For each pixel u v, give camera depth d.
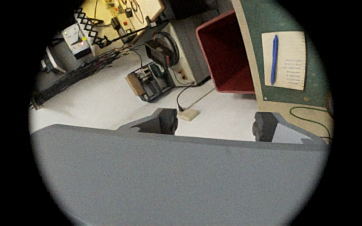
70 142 0.051
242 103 0.704
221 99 0.847
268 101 0.418
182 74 1.223
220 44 0.617
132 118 1.312
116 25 1.020
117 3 0.987
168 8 1.474
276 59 0.315
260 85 0.408
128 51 1.351
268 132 0.077
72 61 1.099
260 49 0.339
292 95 0.342
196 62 1.156
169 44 1.031
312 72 0.268
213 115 0.727
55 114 1.100
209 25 0.511
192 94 1.160
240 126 0.562
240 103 0.713
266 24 0.288
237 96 0.792
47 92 0.916
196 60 1.152
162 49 1.051
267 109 0.439
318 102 0.292
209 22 0.468
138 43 1.387
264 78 0.381
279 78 0.338
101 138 0.052
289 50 0.278
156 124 0.088
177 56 1.115
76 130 0.059
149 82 1.468
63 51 1.037
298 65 0.281
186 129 0.722
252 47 0.355
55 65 0.793
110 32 1.220
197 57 1.154
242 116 0.612
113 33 1.237
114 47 1.271
